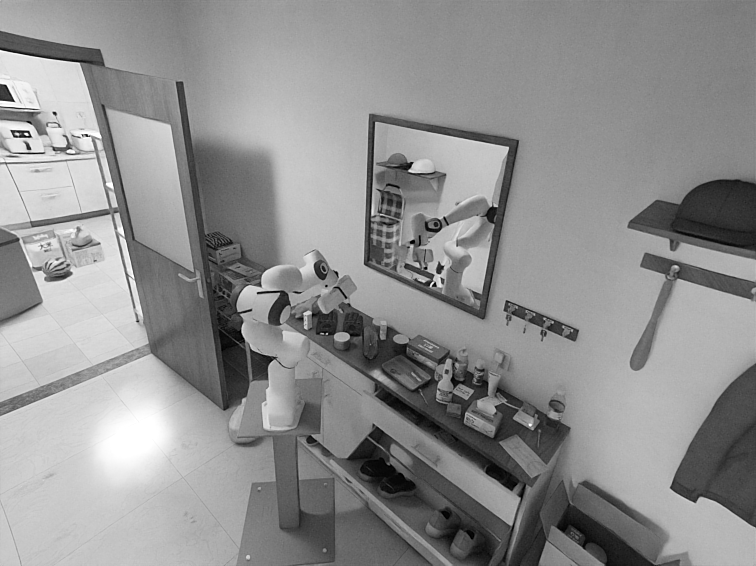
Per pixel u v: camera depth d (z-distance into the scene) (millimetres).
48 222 5613
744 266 1270
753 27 1143
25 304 3908
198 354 2931
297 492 2178
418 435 1771
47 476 2528
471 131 1701
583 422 1764
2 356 3395
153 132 2365
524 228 1676
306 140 2366
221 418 2935
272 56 2341
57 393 3067
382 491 1821
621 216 1438
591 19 1330
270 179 2703
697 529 1606
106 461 2603
